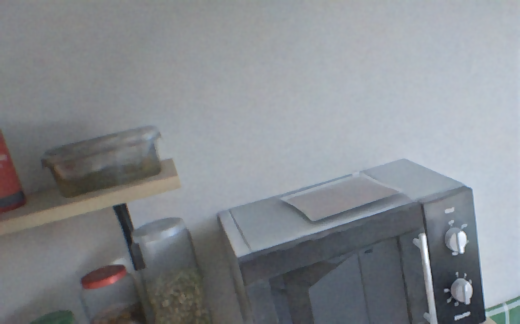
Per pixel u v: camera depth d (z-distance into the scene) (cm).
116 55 120.3
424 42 142.8
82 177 109.4
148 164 113.2
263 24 128.8
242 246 109.2
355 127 141.8
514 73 153.6
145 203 129.1
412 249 114.5
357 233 109.5
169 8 121.6
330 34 134.4
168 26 122.4
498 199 161.2
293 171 139.1
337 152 141.7
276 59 131.5
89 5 116.7
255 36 128.8
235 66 128.8
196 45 125.1
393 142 146.2
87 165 109.1
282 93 133.8
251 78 130.6
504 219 163.5
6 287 123.7
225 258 138.3
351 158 143.4
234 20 126.5
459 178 155.3
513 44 151.4
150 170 113.7
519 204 164.1
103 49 119.3
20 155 118.7
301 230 111.2
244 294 111.8
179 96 126.3
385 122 144.2
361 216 112.5
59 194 114.7
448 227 116.2
